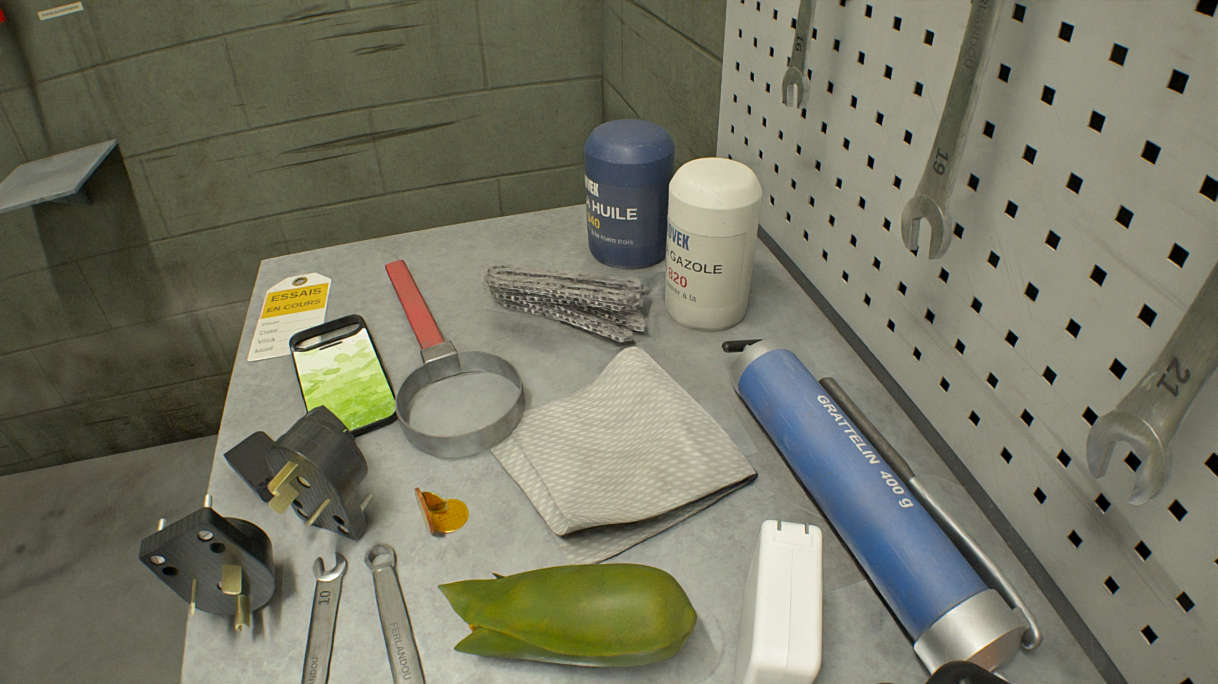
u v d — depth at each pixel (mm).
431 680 375
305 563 436
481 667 383
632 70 1163
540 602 354
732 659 386
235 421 541
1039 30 326
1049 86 330
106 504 1466
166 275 1347
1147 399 265
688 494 454
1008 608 345
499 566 438
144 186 1210
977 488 464
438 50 1240
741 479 479
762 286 685
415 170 1386
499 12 1227
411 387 555
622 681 377
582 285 622
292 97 1208
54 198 951
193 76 1115
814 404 475
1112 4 275
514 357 603
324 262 734
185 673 365
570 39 1302
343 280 704
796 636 306
